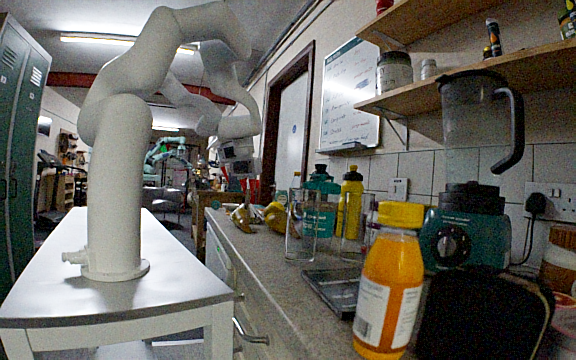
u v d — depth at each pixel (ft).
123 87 1.236
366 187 3.279
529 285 0.393
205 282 1.247
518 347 0.334
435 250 1.248
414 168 2.558
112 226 1.102
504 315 0.388
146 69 1.193
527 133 1.468
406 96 2.085
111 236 1.100
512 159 0.971
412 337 0.723
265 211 3.026
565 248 0.704
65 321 0.685
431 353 0.548
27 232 3.551
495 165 1.082
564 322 0.341
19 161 3.231
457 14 1.855
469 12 1.766
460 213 1.182
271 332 1.238
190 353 3.983
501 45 1.315
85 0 4.540
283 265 1.456
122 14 5.502
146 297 0.987
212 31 1.475
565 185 1.148
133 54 1.165
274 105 7.515
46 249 1.255
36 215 9.395
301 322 0.833
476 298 0.465
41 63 3.379
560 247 0.736
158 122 20.629
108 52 7.668
